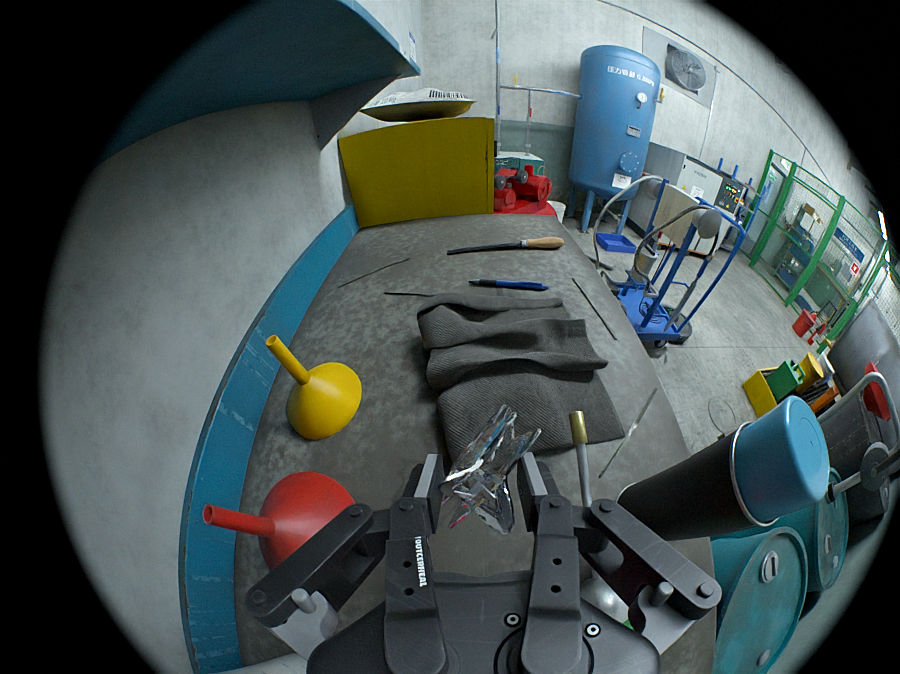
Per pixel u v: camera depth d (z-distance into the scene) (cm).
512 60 125.9
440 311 31.0
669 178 166.5
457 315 31.8
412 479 10.9
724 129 123.9
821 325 121.5
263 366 29.4
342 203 53.9
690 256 233.2
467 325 30.8
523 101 169.2
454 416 25.2
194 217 14.3
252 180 22.2
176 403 15.2
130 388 8.8
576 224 254.1
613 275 190.4
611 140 147.0
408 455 25.9
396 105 40.8
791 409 6.1
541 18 72.7
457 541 20.8
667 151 150.9
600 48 74.6
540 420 26.0
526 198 156.3
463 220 60.6
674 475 14.4
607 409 28.2
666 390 124.4
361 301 41.3
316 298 43.1
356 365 33.1
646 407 28.0
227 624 9.9
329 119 31.2
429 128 44.9
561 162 230.6
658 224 98.7
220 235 19.6
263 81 8.8
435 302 31.8
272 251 31.5
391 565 5.4
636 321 134.4
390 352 34.2
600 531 7.2
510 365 29.8
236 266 24.0
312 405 25.8
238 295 25.4
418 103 41.3
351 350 34.7
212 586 11.3
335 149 43.7
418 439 27.0
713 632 10.0
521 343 33.6
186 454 15.6
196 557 11.2
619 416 27.7
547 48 108.1
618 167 166.1
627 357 32.9
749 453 7.9
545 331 33.9
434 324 30.1
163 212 9.3
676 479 13.8
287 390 30.8
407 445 26.6
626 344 34.3
